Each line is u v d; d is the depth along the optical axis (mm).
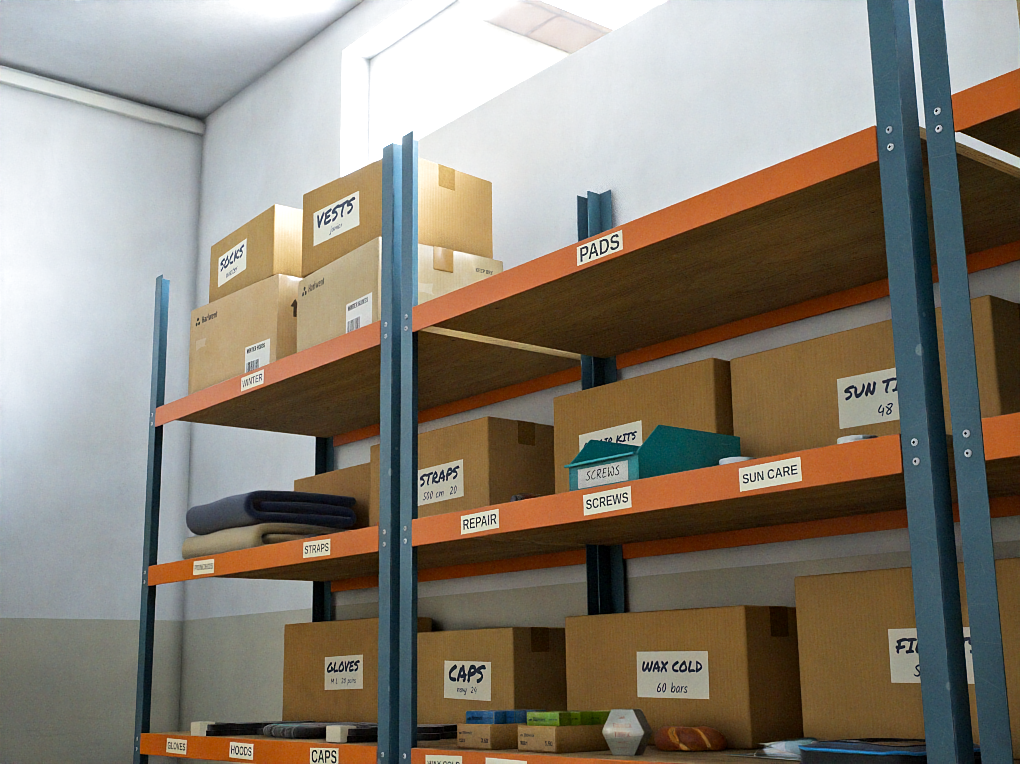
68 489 3912
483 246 2745
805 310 2268
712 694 2081
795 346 2006
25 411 3873
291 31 3829
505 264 2988
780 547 2266
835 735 1925
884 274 2123
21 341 3903
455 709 2650
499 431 2598
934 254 2025
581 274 2100
